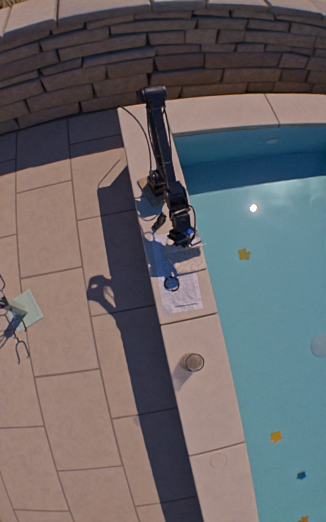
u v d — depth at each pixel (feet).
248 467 4.032
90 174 7.206
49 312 6.333
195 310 4.695
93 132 7.549
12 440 5.543
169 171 4.023
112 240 6.778
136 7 4.882
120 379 6.005
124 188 7.112
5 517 4.928
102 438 5.657
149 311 6.386
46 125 7.621
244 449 4.120
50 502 5.160
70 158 7.334
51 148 7.411
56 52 5.636
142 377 6.026
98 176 7.192
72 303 6.397
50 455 5.498
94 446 5.602
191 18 5.457
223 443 4.150
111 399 5.889
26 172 7.222
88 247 6.729
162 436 5.699
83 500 5.224
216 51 6.422
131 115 5.647
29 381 5.926
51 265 6.604
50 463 5.445
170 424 5.771
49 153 7.370
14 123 7.307
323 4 5.326
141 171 5.305
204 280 4.820
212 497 3.889
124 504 5.233
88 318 6.322
